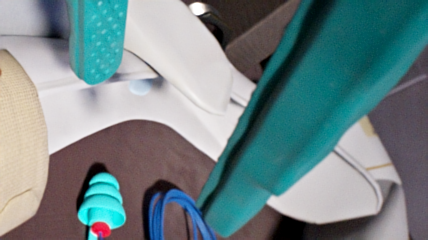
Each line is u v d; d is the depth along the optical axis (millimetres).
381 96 65
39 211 259
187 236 320
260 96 72
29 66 195
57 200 271
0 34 252
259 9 472
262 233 375
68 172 289
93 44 129
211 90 270
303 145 67
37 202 186
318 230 381
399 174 1152
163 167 349
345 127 62
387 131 1243
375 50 50
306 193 355
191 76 265
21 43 213
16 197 171
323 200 346
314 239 370
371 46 51
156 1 308
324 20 54
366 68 53
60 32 282
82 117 313
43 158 181
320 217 349
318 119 62
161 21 292
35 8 260
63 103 310
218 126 401
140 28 277
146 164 339
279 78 66
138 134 355
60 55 221
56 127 295
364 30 50
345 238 335
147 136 360
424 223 1043
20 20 255
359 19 50
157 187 332
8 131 166
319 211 349
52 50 221
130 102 356
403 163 1158
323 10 54
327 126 62
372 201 323
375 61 51
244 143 80
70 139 293
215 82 280
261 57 496
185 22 311
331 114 60
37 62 202
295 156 70
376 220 335
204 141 387
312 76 60
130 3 291
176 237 313
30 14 259
